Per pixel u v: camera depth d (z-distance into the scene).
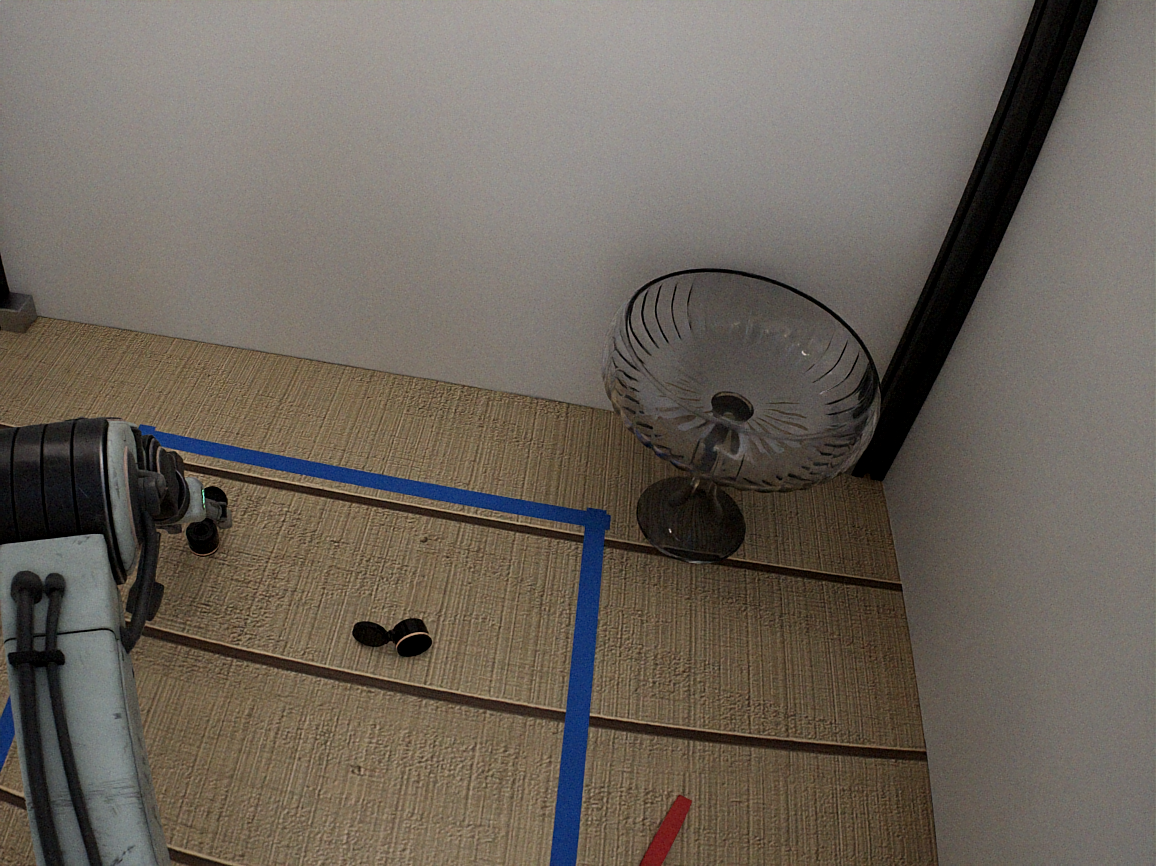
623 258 0.882
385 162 0.829
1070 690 0.549
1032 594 0.632
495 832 0.651
